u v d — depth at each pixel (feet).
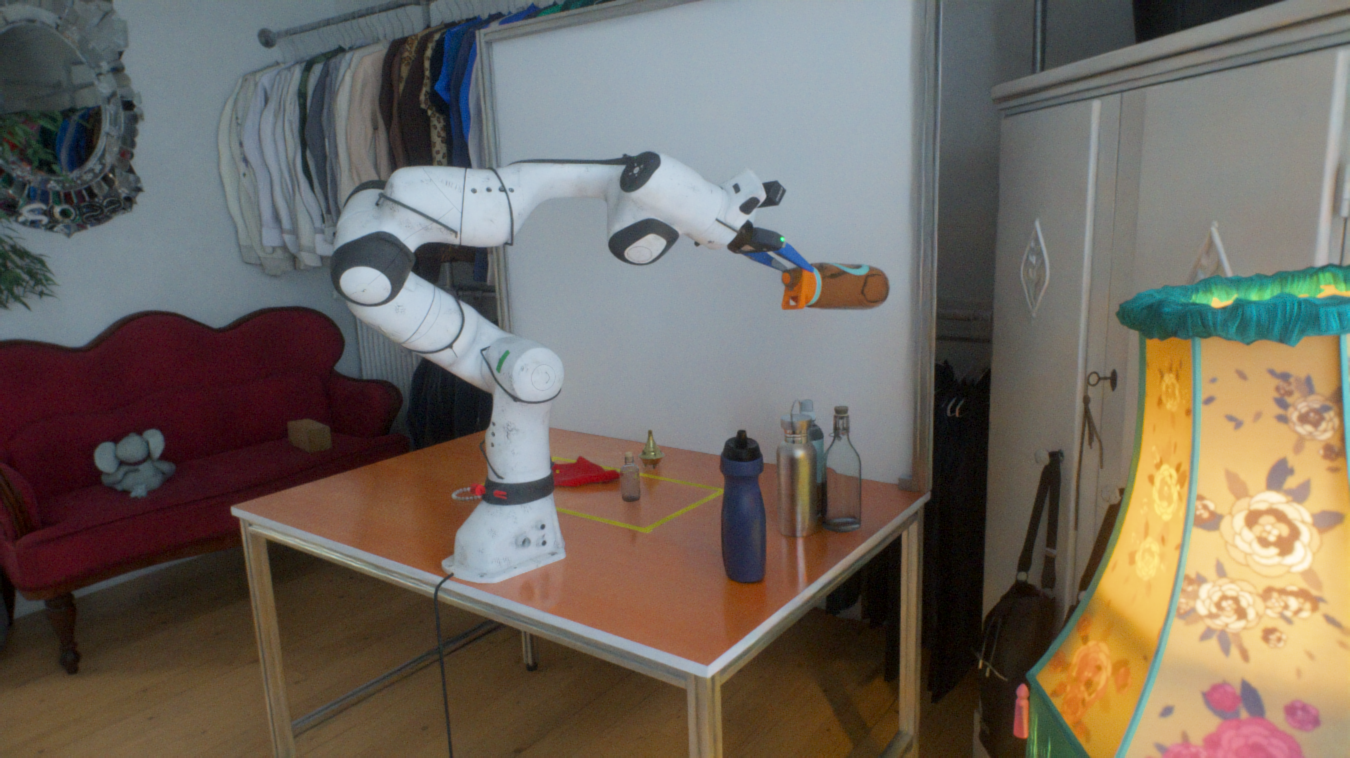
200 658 9.090
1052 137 5.266
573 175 4.356
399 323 4.422
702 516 5.594
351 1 12.554
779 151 6.131
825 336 6.185
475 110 8.642
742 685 8.206
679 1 6.273
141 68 10.812
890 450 6.052
